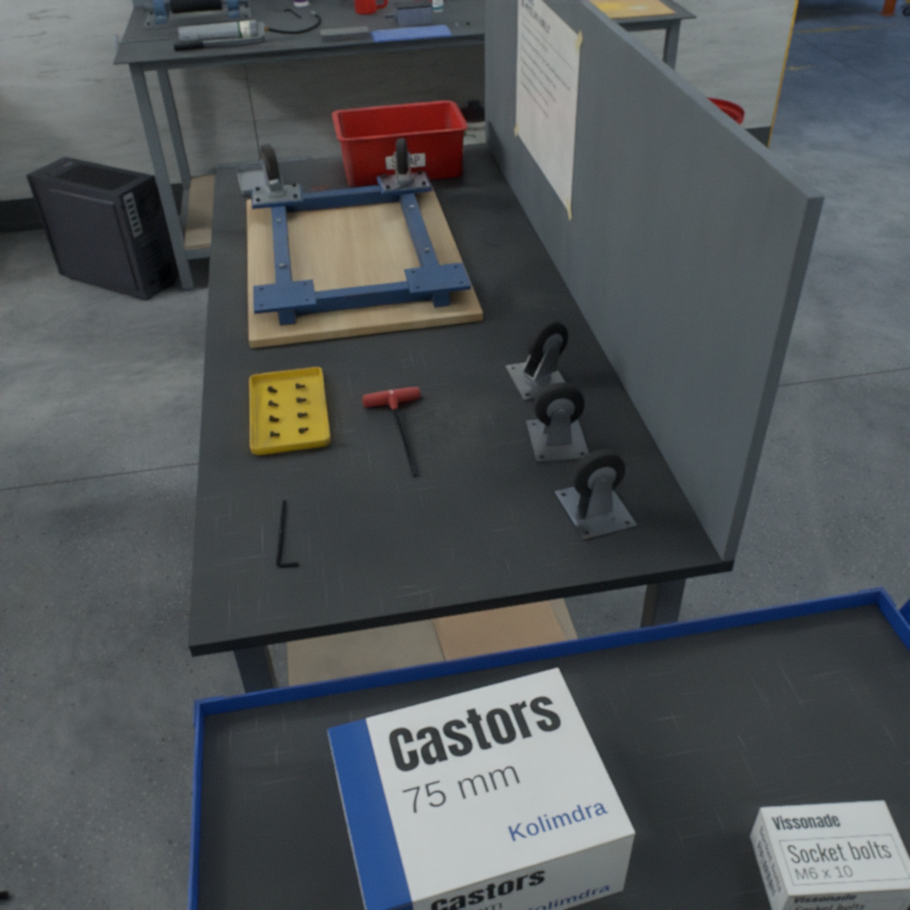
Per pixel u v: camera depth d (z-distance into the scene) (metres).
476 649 1.913
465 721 0.954
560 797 0.885
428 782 0.901
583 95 1.477
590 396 1.460
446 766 0.914
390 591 1.150
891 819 0.921
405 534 1.228
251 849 0.976
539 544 1.207
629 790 1.018
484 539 1.217
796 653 1.156
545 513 1.253
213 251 1.887
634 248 1.339
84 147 3.821
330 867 0.959
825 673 1.132
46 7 3.471
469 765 0.915
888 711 1.087
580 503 1.259
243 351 1.589
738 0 3.926
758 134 4.341
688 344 1.187
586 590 1.159
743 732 1.071
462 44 3.129
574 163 1.577
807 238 0.883
